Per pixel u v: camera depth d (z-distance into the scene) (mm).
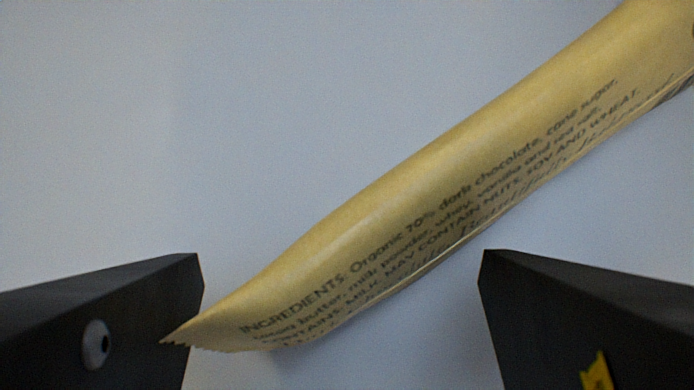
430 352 154
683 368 54
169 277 107
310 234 104
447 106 167
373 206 102
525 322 100
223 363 161
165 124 178
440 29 172
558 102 102
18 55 190
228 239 168
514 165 107
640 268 151
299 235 165
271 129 173
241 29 181
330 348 158
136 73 183
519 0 170
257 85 176
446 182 102
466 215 112
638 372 62
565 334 82
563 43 166
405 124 167
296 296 102
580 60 103
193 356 162
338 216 104
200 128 176
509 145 103
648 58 107
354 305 115
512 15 169
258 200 169
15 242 177
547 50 166
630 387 64
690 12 105
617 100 112
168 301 106
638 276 87
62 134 182
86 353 71
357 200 104
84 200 177
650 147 156
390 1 176
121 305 83
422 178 102
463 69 168
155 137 178
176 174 174
